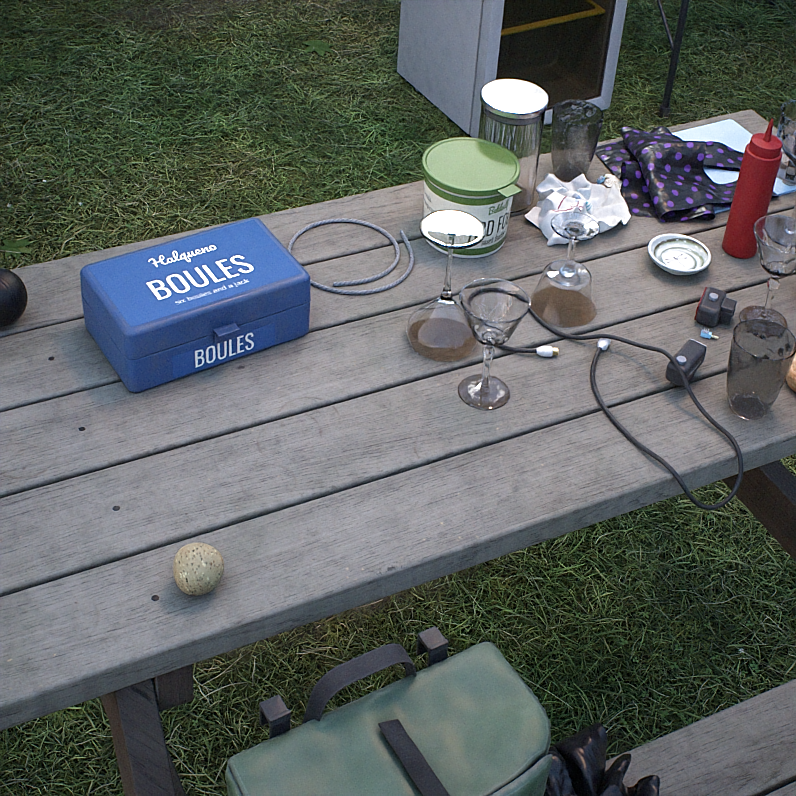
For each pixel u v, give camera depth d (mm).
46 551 1514
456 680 1336
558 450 1700
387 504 1607
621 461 1693
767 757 1744
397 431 1706
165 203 3460
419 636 1357
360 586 1515
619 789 1612
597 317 1919
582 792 1649
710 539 2678
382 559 1539
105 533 1541
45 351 1779
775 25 4500
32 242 3288
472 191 1928
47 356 1771
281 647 2395
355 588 1513
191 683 1492
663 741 1752
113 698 1465
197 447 1659
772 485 2209
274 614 1474
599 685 2381
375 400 1749
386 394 1760
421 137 3794
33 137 3630
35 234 3312
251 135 3749
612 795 1606
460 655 1353
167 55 4034
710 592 2571
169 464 1633
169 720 2268
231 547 1538
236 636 1464
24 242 3278
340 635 2431
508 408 1755
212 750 2224
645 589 2552
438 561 1556
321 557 1535
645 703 2359
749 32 4478
